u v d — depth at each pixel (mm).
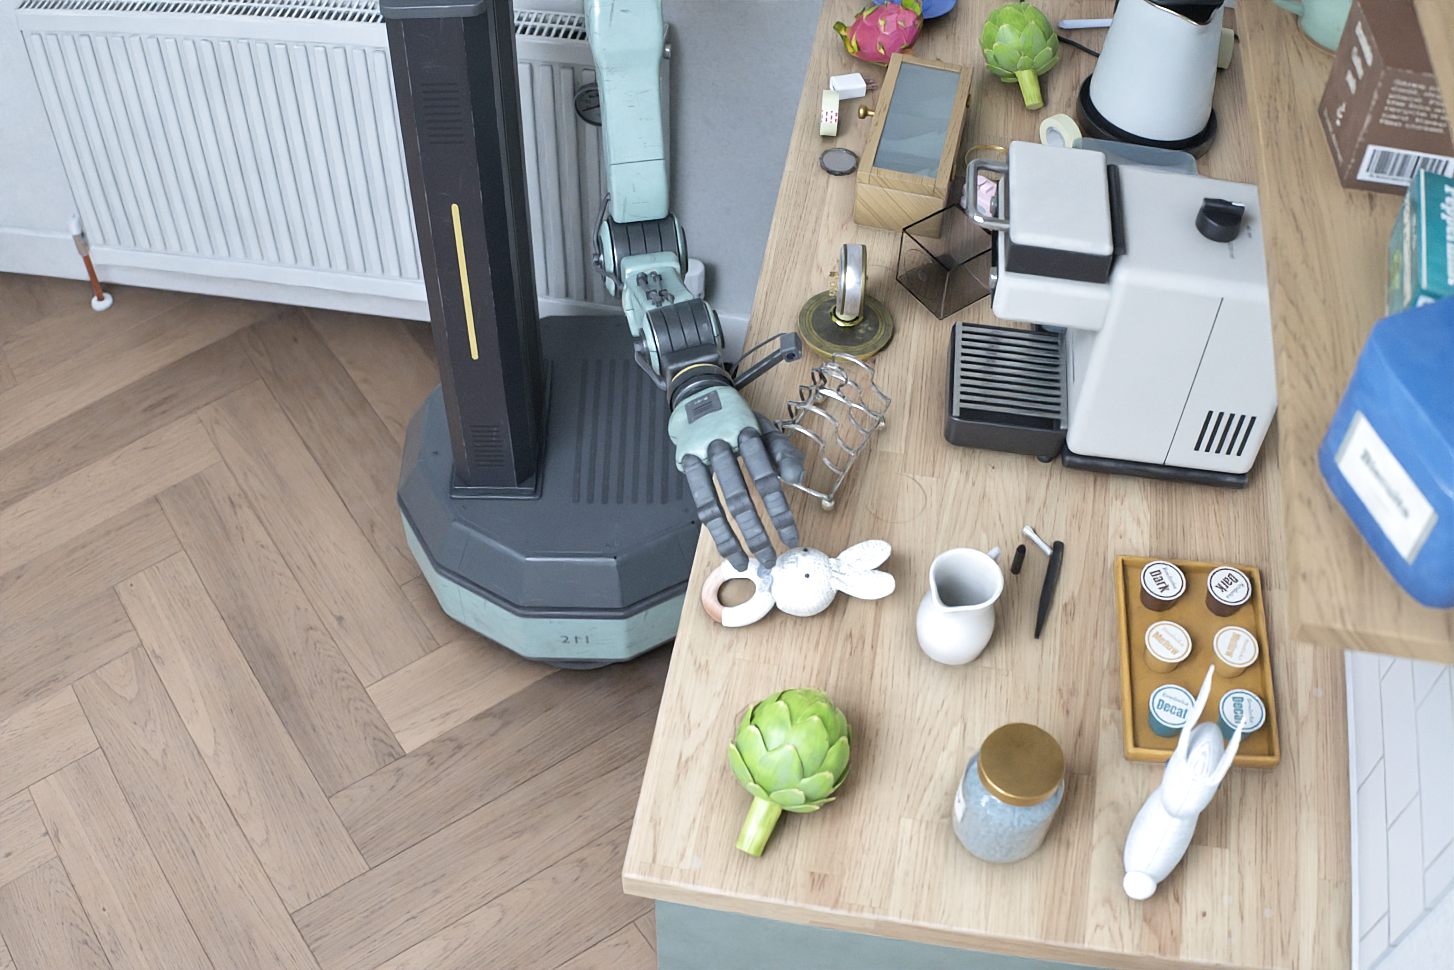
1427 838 1142
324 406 2803
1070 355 1566
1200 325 1373
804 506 1535
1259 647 1431
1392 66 1067
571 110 2349
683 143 2498
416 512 2405
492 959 2189
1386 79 1075
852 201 1800
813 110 1901
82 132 2546
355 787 2349
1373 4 1118
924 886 1297
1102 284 1371
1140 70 1779
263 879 2252
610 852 2294
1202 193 1409
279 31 2308
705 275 2727
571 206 2509
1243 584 1441
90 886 2231
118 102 2477
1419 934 1136
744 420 1420
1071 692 1412
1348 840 1318
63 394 2820
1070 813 1338
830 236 1763
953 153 1737
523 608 2330
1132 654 1429
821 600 1422
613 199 1829
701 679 1417
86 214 2724
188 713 2418
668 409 2461
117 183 2646
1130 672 1418
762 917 1323
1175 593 1435
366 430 2770
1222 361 1405
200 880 2246
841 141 1865
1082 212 1360
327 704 2435
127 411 2794
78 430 2767
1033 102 1893
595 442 2419
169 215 2682
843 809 1341
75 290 2987
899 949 1328
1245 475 1536
